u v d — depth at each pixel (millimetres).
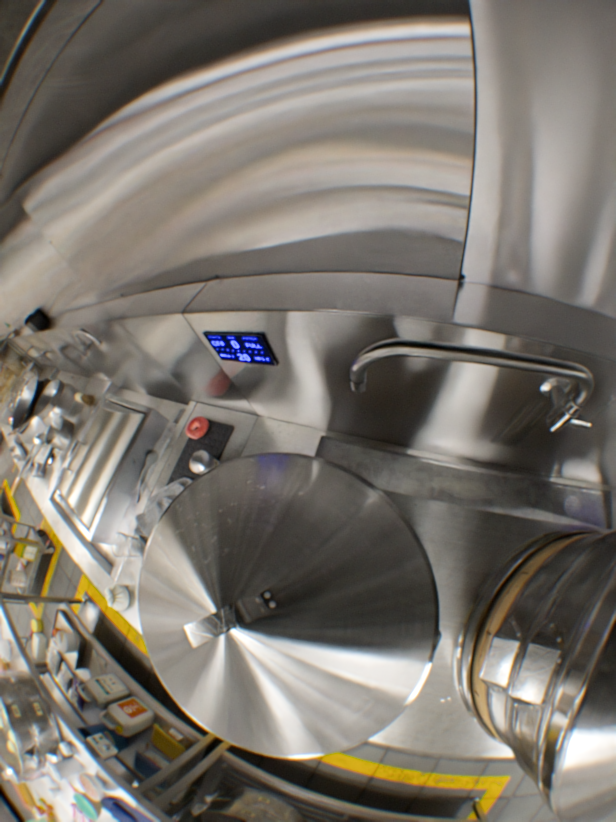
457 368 379
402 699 213
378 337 389
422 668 233
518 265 286
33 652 1003
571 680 116
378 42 107
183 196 352
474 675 321
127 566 682
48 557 1621
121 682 832
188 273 534
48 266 621
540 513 526
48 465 1053
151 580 353
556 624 205
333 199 312
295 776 604
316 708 207
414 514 604
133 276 587
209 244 445
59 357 1302
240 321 461
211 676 231
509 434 470
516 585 371
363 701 212
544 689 143
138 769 402
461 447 591
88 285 677
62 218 416
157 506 737
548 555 365
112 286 652
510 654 249
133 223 422
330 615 260
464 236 290
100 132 225
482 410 441
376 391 517
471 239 290
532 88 89
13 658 469
